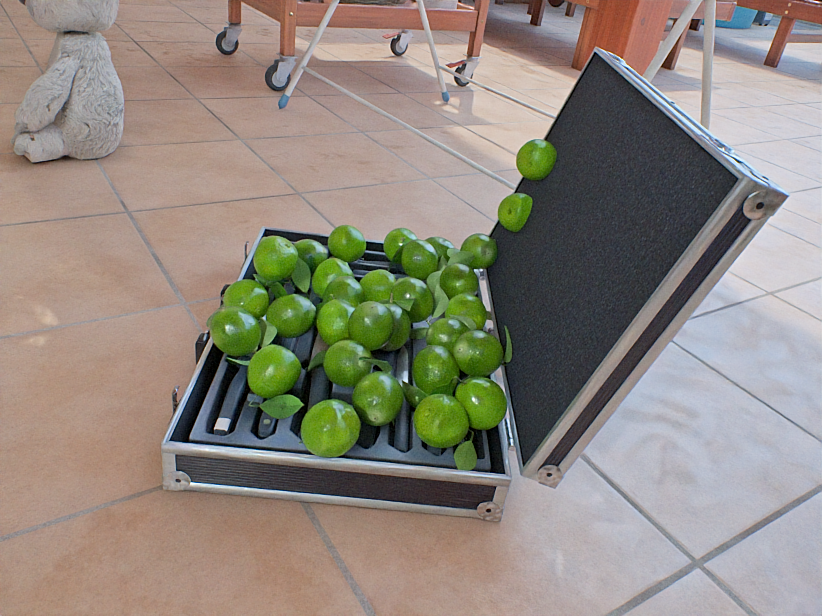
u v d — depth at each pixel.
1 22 2.192
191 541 0.626
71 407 0.753
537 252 0.847
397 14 2.021
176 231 1.138
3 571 0.578
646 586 0.650
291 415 0.713
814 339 1.107
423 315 0.855
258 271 0.846
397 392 0.698
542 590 0.630
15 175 1.240
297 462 0.652
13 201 1.153
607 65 0.859
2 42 1.991
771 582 0.674
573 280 0.718
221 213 1.219
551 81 2.544
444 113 1.978
